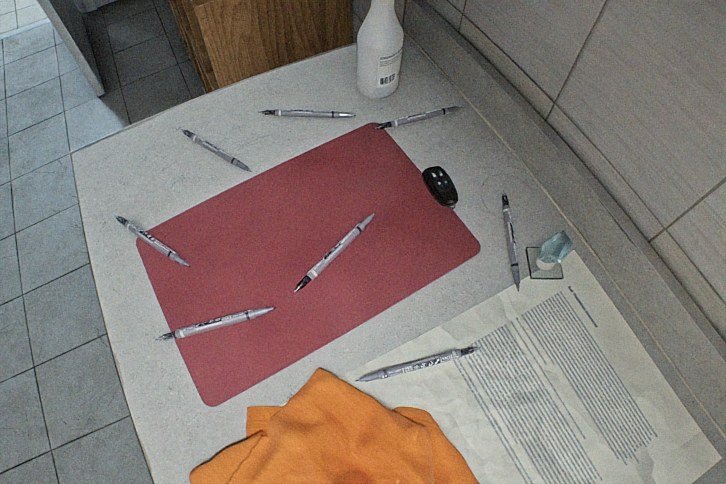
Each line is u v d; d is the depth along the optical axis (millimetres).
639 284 458
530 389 441
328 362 455
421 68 657
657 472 397
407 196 544
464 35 590
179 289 487
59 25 1514
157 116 612
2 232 1547
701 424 418
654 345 460
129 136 596
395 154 574
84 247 1519
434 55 652
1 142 1765
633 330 469
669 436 413
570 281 497
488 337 467
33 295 1429
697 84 322
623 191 452
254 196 543
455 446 416
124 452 1204
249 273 497
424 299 487
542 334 468
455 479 383
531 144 540
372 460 391
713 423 418
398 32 537
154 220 532
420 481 361
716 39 295
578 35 413
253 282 492
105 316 474
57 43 2085
